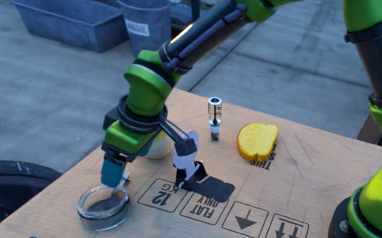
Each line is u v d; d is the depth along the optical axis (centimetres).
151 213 62.7
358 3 36.4
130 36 262.6
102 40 272.2
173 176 70.1
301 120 245.3
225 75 279.4
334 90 287.1
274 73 294.9
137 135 52.1
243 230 62.4
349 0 36.6
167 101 89.6
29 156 184.6
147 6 274.0
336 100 274.7
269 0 38.1
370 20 37.2
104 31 271.6
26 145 190.2
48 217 59.9
